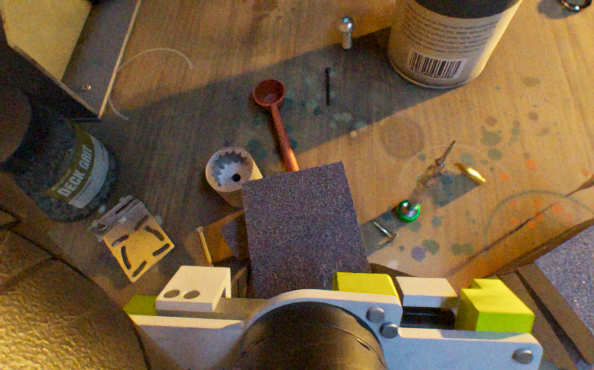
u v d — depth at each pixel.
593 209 0.287
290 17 0.412
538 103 0.331
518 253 0.281
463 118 0.334
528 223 0.289
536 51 0.353
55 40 0.399
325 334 0.098
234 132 0.359
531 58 0.351
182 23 0.430
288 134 0.351
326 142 0.342
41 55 0.381
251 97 0.374
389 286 0.122
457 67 0.317
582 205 0.290
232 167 0.316
